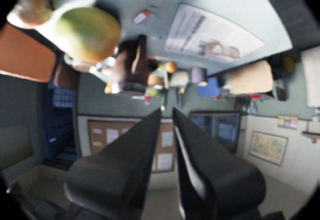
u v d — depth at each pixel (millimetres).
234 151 1759
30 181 494
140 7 143
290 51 633
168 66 426
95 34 117
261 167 1241
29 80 623
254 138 1597
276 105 1163
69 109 7869
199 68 472
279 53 799
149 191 1253
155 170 1284
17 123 455
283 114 1007
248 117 1850
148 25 201
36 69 264
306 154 483
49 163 821
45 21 74
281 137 981
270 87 385
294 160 645
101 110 1117
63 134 6541
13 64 131
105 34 130
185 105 1403
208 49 251
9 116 356
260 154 1354
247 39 181
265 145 1290
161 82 724
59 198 598
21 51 150
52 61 366
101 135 1101
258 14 96
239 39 194
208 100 1512
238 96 1388
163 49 333
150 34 244
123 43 265
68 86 679
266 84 411
